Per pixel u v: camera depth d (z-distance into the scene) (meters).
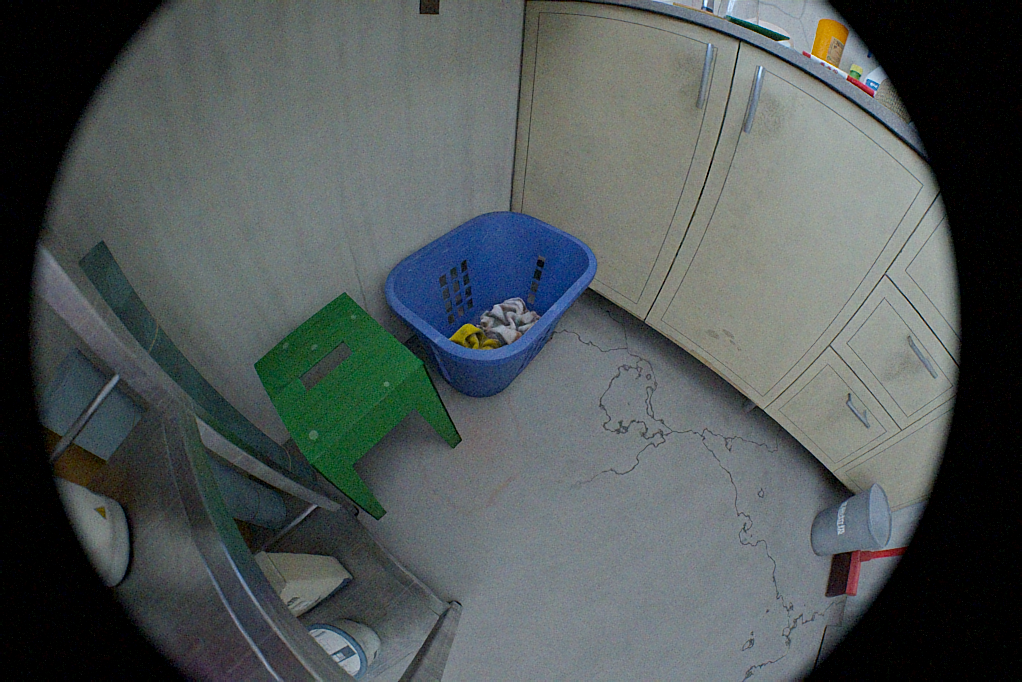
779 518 0.443
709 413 0.686
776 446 0.592
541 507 0.556
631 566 0.455
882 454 0.236
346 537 0.404
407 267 0.605
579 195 0.666
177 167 0.174
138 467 0.088
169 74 0.090
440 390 0.721
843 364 0.329
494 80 0.506
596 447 0.642
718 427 0.657
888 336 0.206
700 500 0.535
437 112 0.471
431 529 0.516
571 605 0.408
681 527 0.498
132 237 0.154
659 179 0.507
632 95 0.422
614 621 0.369
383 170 0.471
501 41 0.435
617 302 0.776
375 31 0.266
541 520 0.538
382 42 0.290
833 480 0.454
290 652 0.056
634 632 0.341
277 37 0.170
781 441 0.600
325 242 0.462
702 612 0.335
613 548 0.488
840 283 0.287
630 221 0.617
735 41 0.200
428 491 0.569
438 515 0.537
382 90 0.360
